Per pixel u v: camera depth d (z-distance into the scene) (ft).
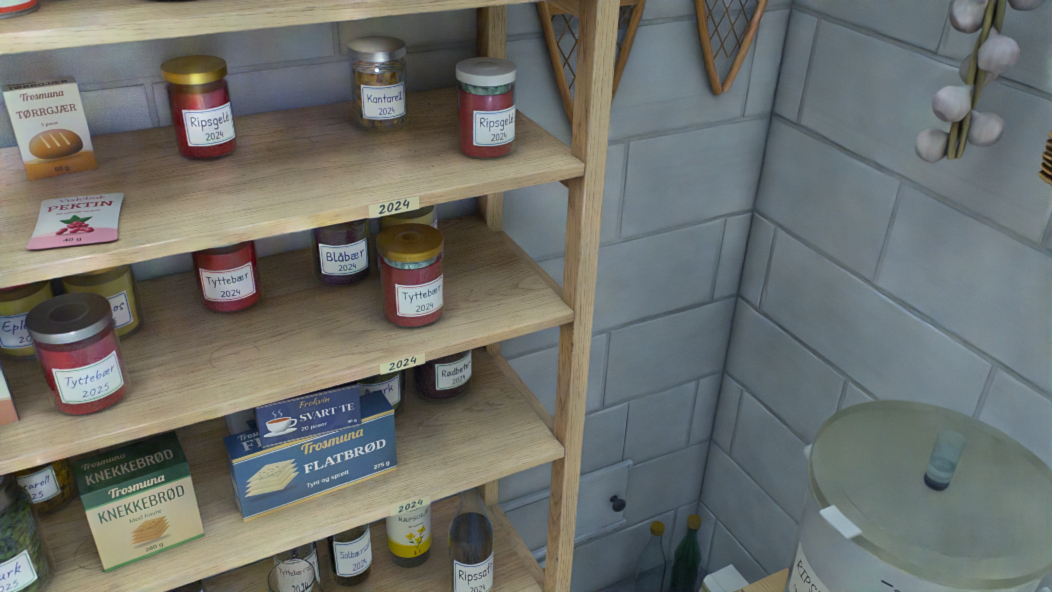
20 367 3.544
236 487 3.895
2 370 3.197
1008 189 4.170
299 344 3.735
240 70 3.886
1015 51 3.606
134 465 3.632
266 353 3.674
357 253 4.059
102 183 3.332
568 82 4.686
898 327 4.956
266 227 3.118
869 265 5.044
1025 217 4.125
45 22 2.567
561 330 4.192
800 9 5.087
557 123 4.782
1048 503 3.808
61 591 3.631
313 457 3.988
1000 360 4.417
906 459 4.017
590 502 6.527
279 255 4.360
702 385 6.510
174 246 2.997
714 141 5.374
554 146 3.767
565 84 4.593
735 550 6.934
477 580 4.933
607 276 5.517
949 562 3.514
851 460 4.001
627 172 5.181
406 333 3.827
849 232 5.123
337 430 3.940
